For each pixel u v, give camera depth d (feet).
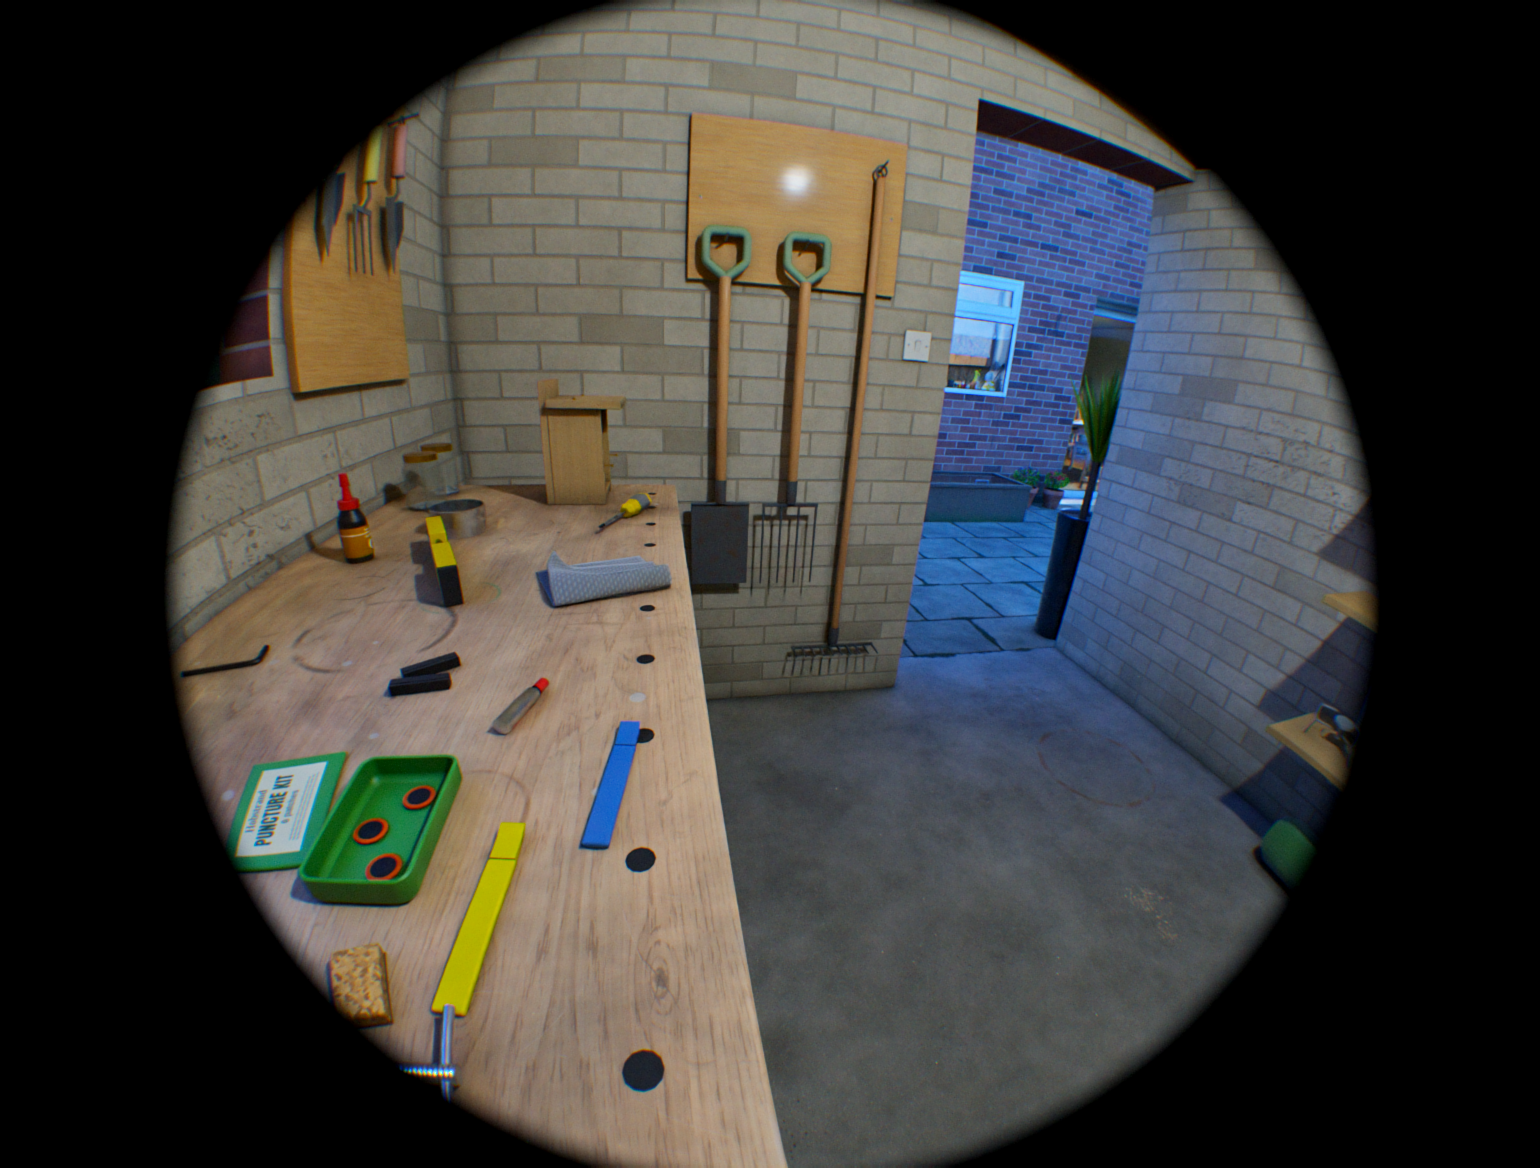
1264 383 4.676
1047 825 4.765
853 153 4.329
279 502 2.232
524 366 4.576
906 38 3.999
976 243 14.200
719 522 5.337
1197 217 5.074
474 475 4.852
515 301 4.349
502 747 1.298
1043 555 12.476
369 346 2.925
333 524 2.708
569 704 1.485
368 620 1.849
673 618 2.019
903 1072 2.842
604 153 4.022
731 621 6.016
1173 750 5.808
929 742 5.864
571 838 1.062
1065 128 4.592
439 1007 0.700
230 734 1.197
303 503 2.428
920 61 4.112
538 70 3.619
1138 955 3.497
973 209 13.801
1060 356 16.037
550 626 1.904
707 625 5.975
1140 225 14.750
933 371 5.331
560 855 1.020
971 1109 2.601
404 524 2.921
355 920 0.821
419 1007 0.705
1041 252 14.613
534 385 4.657
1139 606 6.512
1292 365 4.318
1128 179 14.084
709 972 0.827
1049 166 13.615
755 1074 0.682
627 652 1.768
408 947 0.797
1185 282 5.445
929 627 8.551
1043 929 3.764
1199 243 5.142
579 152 3.979
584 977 0.799
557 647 1.771
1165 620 6.119
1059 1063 2.815
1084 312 15.597
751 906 3.919
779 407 5.178
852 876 4.216
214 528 1.778
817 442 5.392
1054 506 17.128
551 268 4.305
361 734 1.283
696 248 4.425
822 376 5.140
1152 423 6.168
